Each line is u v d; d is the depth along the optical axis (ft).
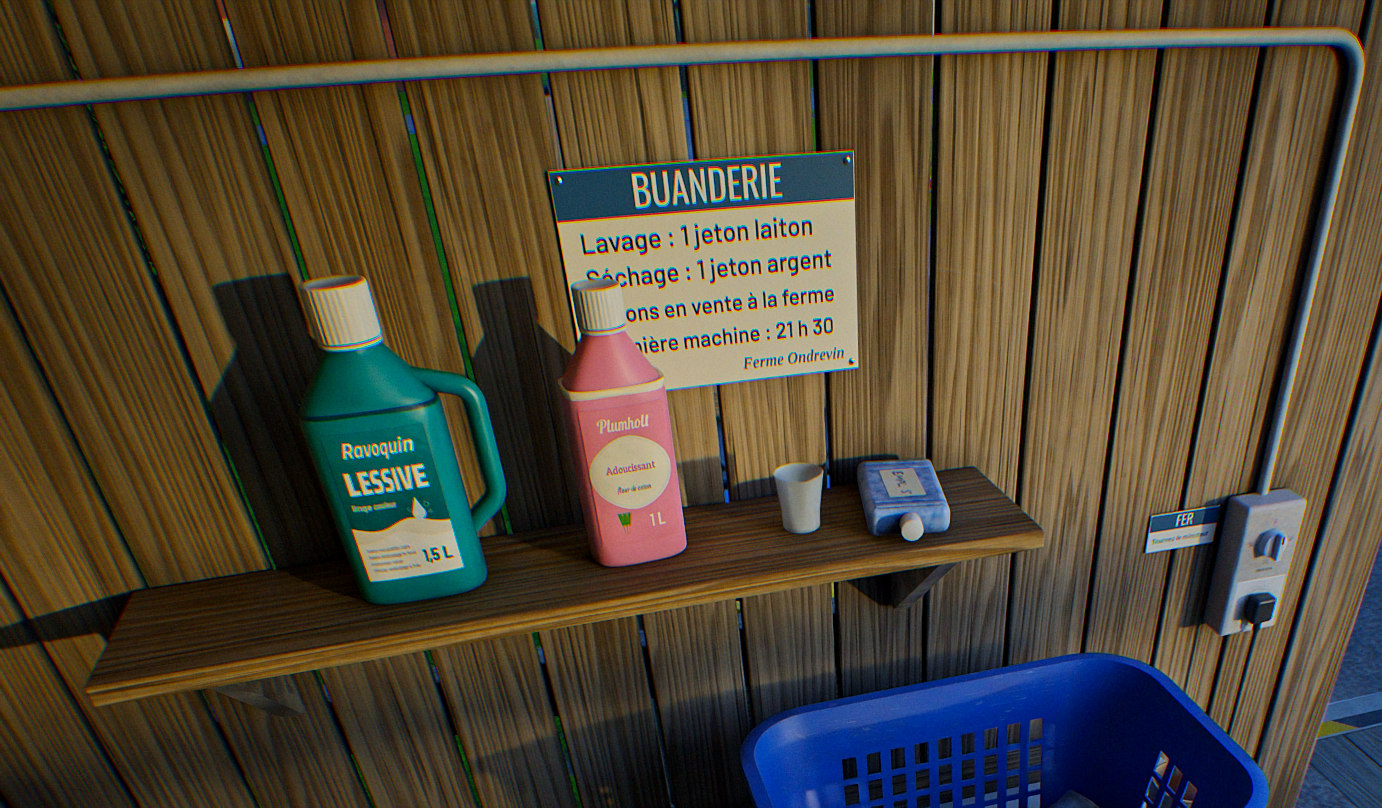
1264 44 3.429
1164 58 3.404
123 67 2.621
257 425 3.238
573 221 3.159
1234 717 5.192
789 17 3.017
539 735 4.255
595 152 3.078
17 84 2.573
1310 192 3.848
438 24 2.776
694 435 3.700
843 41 3.055
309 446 2.962
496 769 4.290
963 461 4.093
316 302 2.750
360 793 4.161
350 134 2.864
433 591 3.290
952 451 4.051
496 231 3.123
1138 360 4.059
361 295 2.794
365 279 2.822
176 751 3.808
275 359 3.143
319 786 4.083
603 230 3.199
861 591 4.315
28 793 3.724
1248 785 3.851
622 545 3.410
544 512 3.699
